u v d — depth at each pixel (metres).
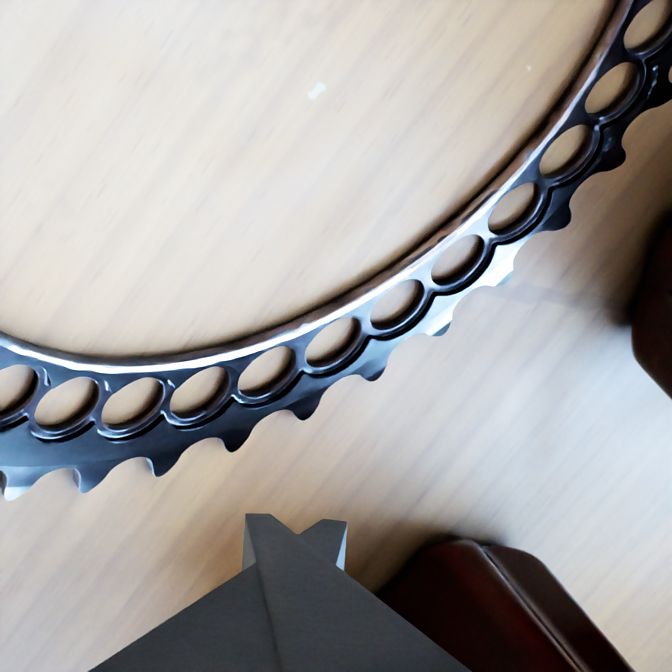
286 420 0.312
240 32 0.249
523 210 0.310
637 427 0.379
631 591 0.427
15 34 0.229
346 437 0.325
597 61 0.291
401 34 0.267
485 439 0.350
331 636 0.100
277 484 0.323
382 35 0.265
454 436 0.344
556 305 0.334
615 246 0.332
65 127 0.244
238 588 0.107
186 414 0.295
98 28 0.236
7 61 0.231
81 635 0.320
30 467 0.280
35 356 0.265
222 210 0.270
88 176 0.251
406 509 0.351
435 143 0.286
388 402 0.325
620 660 0.361
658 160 0.322
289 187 0.275
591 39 0.290
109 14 0.235
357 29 0.261
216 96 0.255
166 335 0.281
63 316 0.267
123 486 0.300
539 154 0.297
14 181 0.245
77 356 0.272
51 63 0.235
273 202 0.275
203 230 0.271
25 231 0.252
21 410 0.272
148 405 0.290
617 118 0.303
